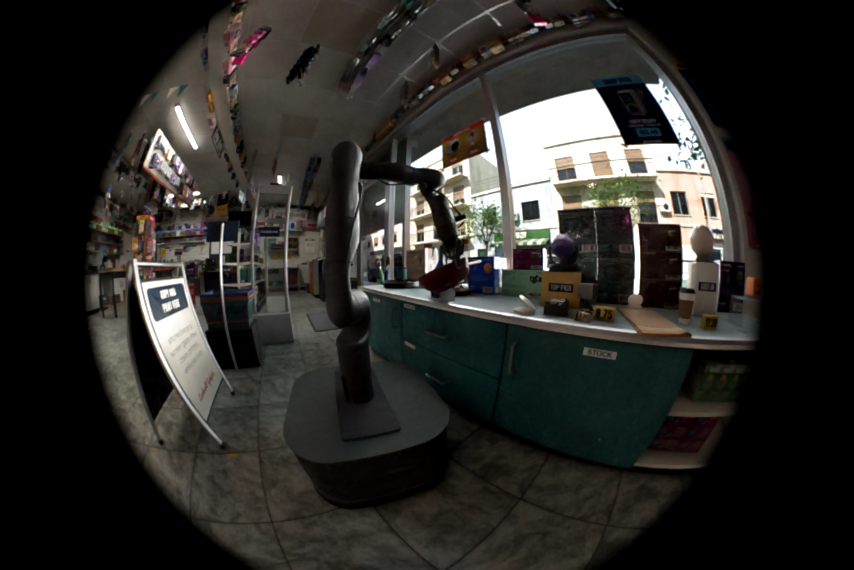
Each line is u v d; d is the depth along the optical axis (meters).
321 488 0.252
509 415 0.537
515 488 0.316
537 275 0.829
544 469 0.357
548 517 0.160
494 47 0.731
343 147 0.403
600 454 0.249
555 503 0.201
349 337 0.465
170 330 0.260
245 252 2.283
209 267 3.403
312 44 0.617
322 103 1.547
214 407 0.422
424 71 1.259
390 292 1.111
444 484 0.381
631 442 0.184
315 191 4.452
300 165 2.991
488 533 0.169
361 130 2.308
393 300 1.088
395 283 1.325
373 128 2.299
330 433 0.330
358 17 0.452
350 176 0.423
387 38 0.703
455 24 0.603
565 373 0.410
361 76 1.094
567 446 0.349
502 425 0.554
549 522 0.140
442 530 0.201
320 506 0.228
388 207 2.290
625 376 0.269
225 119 0.894
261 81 0.788
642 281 0.459
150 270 0.687
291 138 2.080
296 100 1.339
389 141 2.286
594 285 0.485
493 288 0.991
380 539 0.159
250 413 0.522
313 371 0.611
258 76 0.696
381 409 0.442
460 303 0.769
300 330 1.840
